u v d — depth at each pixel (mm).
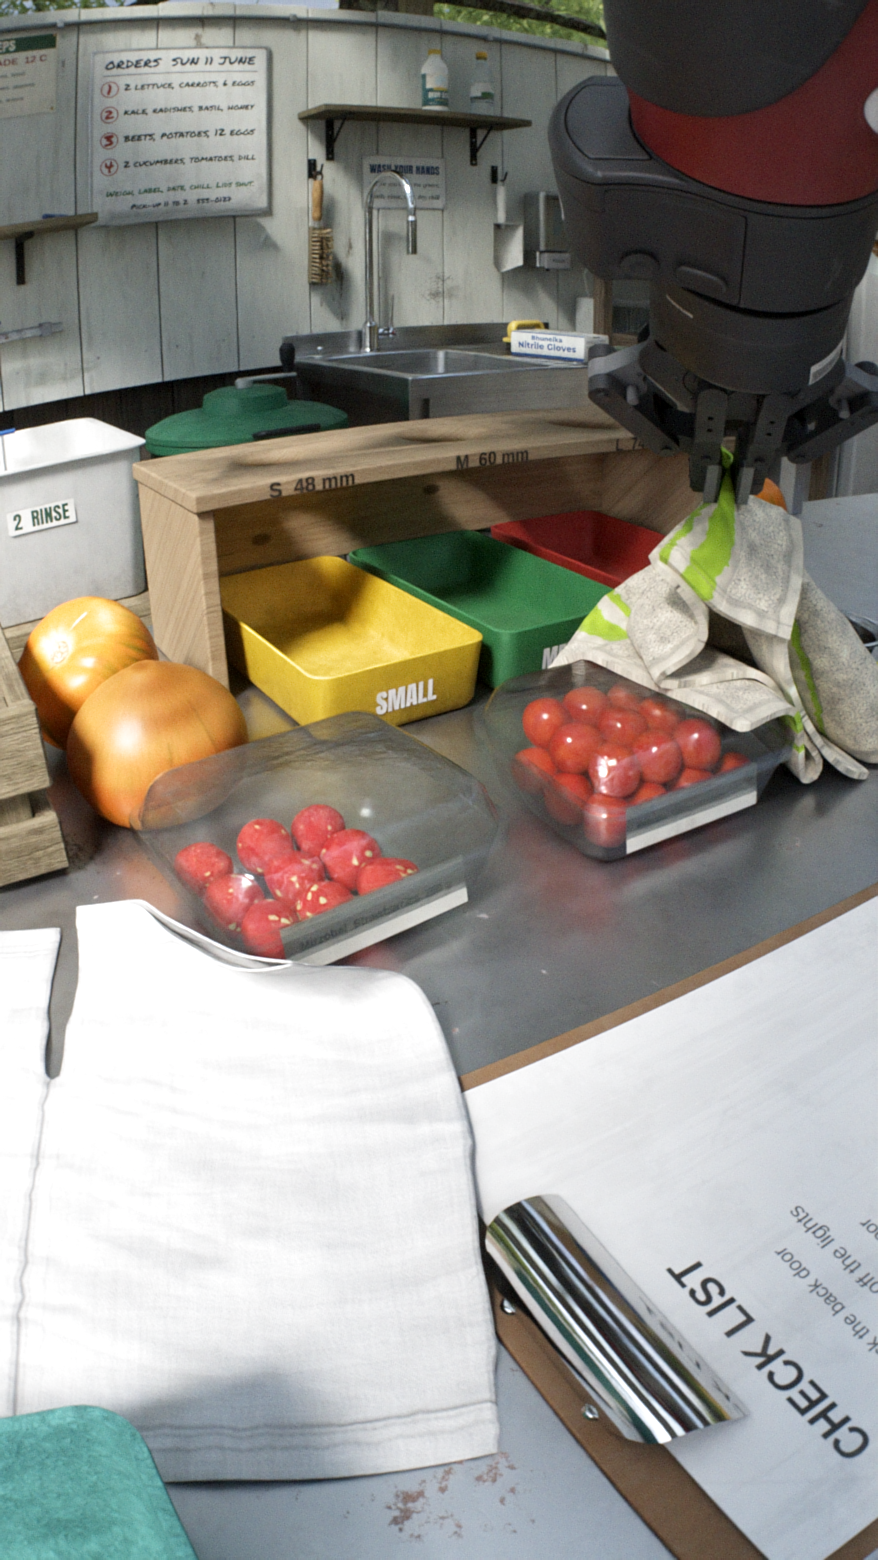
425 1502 196
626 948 401
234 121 1942
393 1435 213
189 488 549
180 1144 306
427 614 624
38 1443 157
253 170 2033
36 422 2137
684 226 249
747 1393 216
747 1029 349
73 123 1751
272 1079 335
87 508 1702
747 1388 217
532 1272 249
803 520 1005
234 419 1824
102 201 1882
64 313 1976
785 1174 287
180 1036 353
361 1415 219
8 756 404
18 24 1536
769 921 412
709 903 425
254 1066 341
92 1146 302
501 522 799
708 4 159
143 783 449
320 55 1960
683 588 437
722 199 230
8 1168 290
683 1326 239
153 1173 294
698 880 441
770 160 206
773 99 179
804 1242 261
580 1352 226
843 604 769
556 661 548
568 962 394
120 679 460
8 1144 300
